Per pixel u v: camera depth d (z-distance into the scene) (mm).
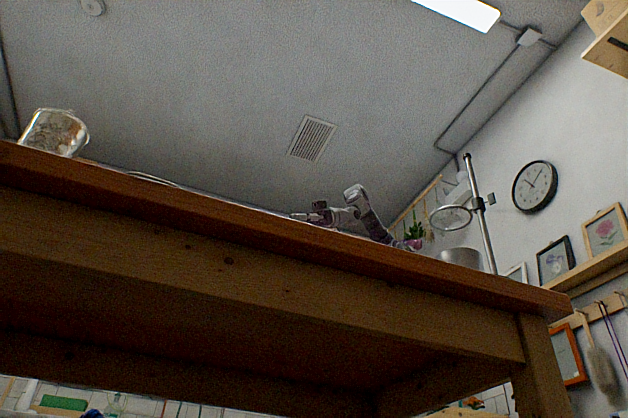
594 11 2036
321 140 3326
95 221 591
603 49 1971
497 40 2612
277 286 636
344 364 1062
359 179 3669
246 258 644
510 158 2750
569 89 2435
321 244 652
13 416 2000
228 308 843
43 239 551
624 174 1970
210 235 643
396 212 3997
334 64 2808
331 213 901
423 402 1005
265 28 2638
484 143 3060
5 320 962
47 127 689
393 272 697
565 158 2324
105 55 2854
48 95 3147
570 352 1933
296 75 2890
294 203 3980
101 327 961
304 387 1187
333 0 2479
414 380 1063
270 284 634
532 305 759
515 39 2590
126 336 997
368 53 2731
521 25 2531
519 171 2581
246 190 3872
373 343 943
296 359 1054
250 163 3591
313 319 636
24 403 2101
